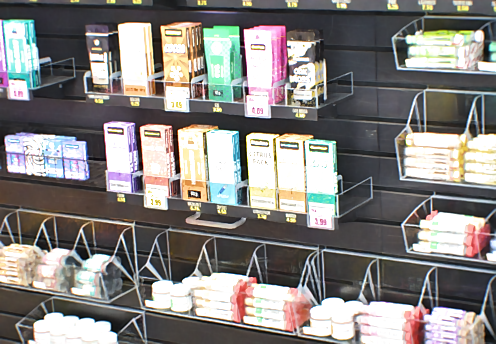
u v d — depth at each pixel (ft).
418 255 9.388
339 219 9.038
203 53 9.642
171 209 10.478
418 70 9.032
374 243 9.558
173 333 10.785
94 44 9.814
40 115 10.972
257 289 9.772
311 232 9.825
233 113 9.259
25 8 10.772
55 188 11.084
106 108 10.578
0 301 11.771
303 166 9.077
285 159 9.140
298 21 9.439
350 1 8.555
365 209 9.528
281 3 8.833
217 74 9.276
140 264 10.792
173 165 9.782
